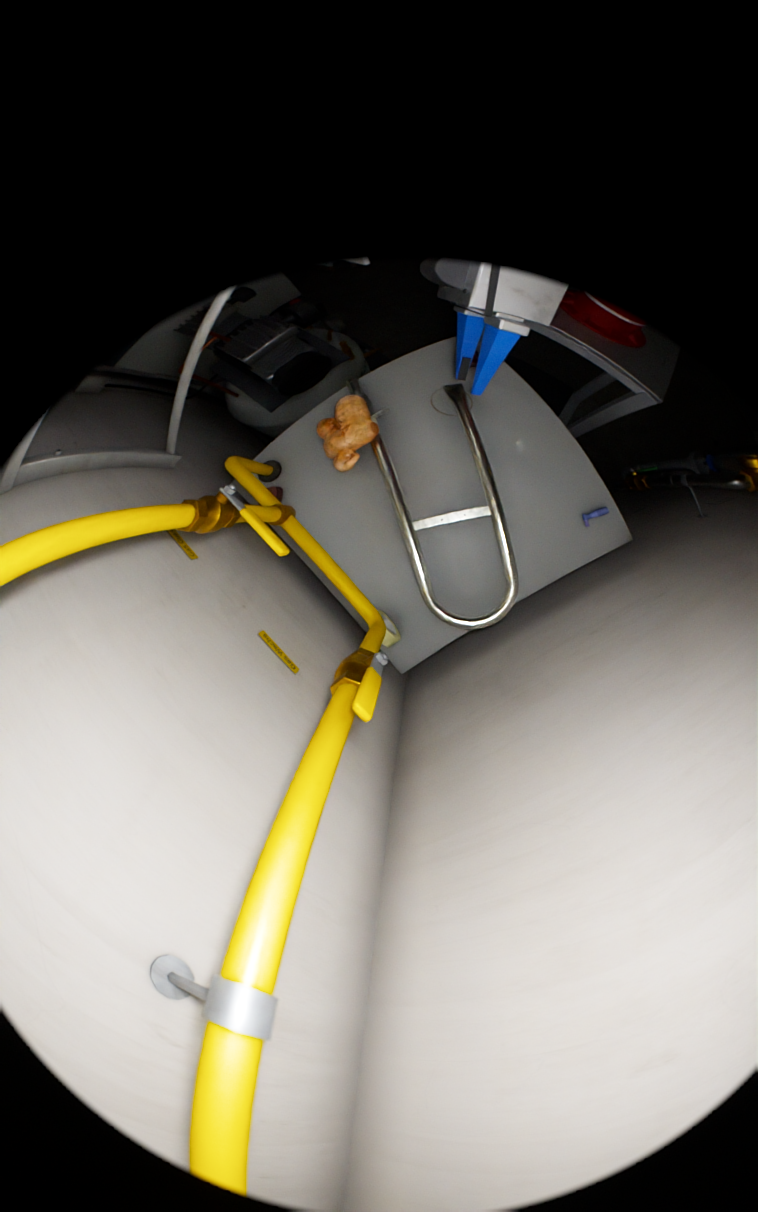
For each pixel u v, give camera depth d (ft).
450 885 0.752
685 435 1.578
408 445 0.995
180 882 0.435
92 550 0.430
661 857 0.440
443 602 1.464
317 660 1.227
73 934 0.201
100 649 0.443
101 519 0.225
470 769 1.033
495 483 0.980
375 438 0.916
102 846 0.331
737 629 0.539
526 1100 0.230
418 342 1.639
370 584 1.431
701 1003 0.180
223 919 0.467
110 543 0.491
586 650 1.043
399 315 1.162
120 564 0.524
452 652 1.873
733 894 0.268
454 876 0.766
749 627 0.497
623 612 1.029
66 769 0.314
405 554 1.334
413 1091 0.341
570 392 1.470
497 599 1.429
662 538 1.176
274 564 1.285
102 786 0.376
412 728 1.501
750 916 0.210
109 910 0.286
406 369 0.697
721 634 0.590
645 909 0.396
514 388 0.712
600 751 0.726
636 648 0.857
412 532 1.165
